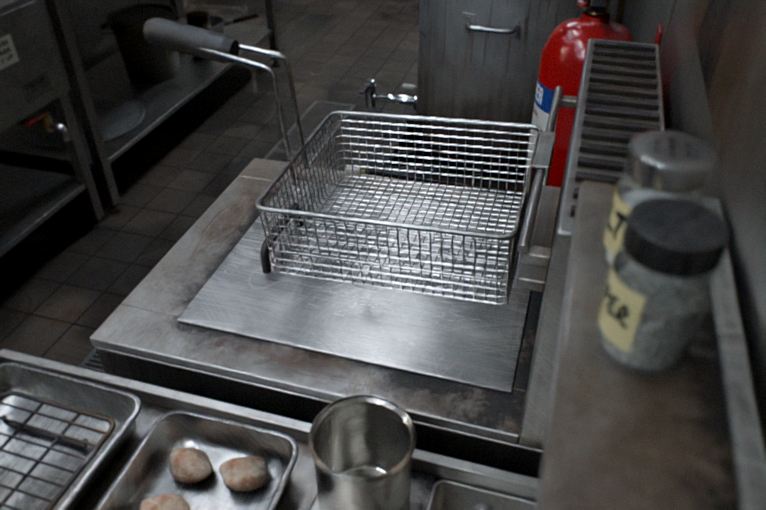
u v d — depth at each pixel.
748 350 0.352
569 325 0.353
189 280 0.876
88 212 2.342
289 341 0.780
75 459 0.715
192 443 0.726
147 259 2.232
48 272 2.180
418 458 0.692
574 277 0.384
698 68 0.648
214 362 0.759
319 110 3.128
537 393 0.633
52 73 2.016
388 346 0.772
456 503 0.709
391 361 0.753
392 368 0.750
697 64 0.657
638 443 0.293
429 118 0.886
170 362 0.773
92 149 2.294
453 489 0.696
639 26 1.467
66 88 2.082
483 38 1.615
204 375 0.769
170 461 0.684
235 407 0.746
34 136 2.475
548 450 0.292
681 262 0.282
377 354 0.762
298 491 0.685
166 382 0.799
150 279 0.878
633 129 0.656
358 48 3.761
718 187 0.482
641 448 0.291
